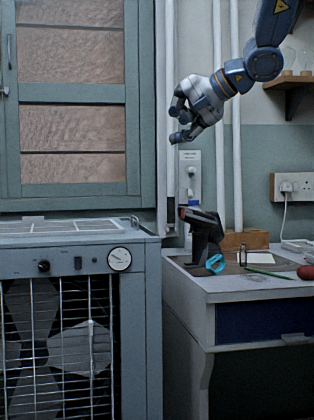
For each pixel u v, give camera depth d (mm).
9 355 1187
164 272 1522
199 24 1672
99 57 1593
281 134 1766
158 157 1639
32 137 1570
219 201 1627
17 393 1185
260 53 884
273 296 1140
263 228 1781
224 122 1718
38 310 1189
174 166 1611
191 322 1244
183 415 1347
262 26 859
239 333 1150
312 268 1200
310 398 1876
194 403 1239
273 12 843
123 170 1638
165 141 1639
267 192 1773
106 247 1141
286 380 1849
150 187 1651
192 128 999
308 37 1758
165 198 1655
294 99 1714
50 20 1645
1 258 1094
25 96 1545
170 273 1446
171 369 1468
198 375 1198
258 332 1160
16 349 1185
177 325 1384
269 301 1159
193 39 1672
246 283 1186
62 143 1685
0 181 1550
